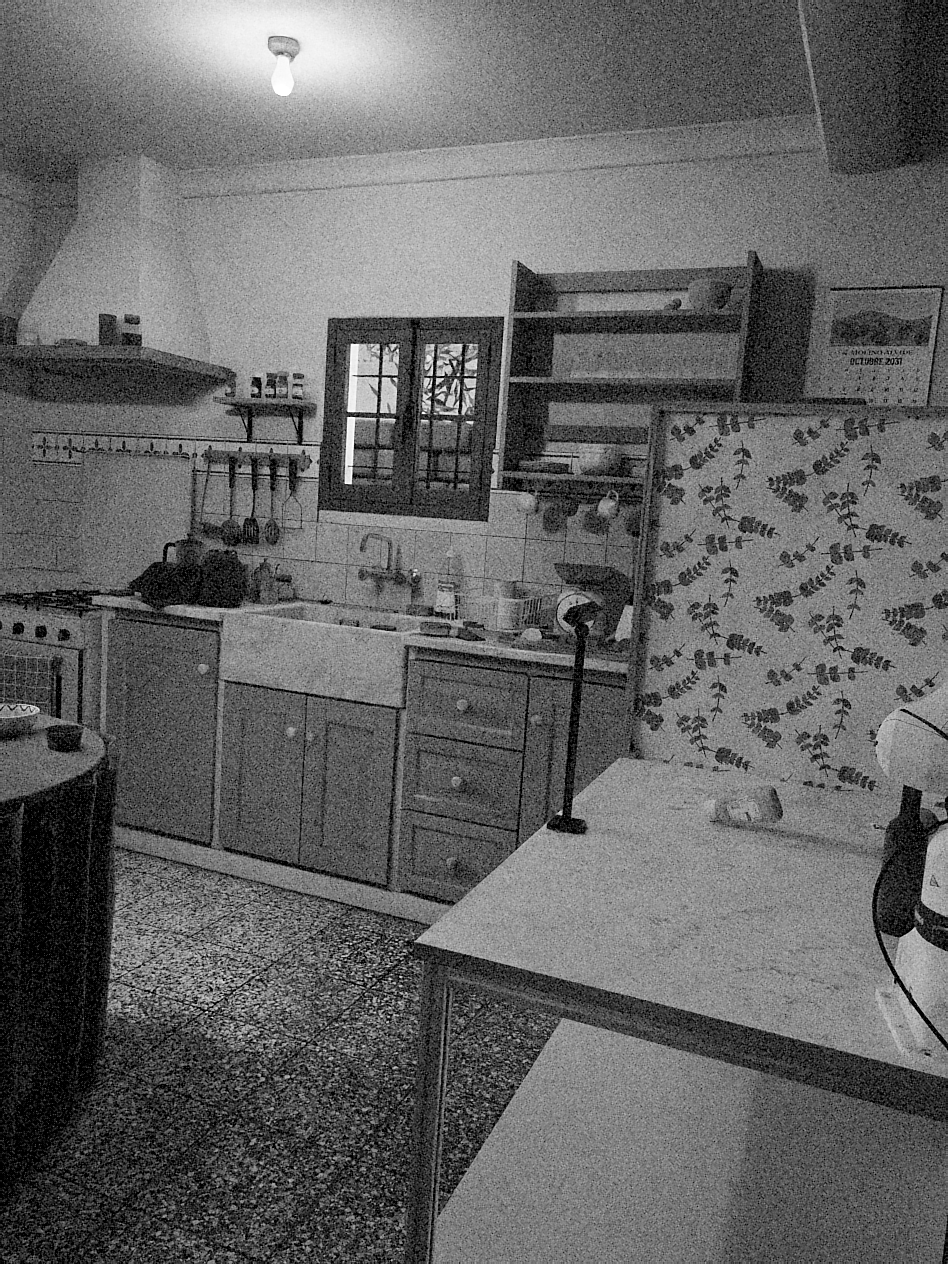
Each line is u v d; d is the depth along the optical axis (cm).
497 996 130.3
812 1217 156.9
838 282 296.0
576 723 182.5
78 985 191.8
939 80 264.1
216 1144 198.7
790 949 139.0
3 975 173.9
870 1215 158.5
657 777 226.5
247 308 379.7
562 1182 160.6
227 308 383.3
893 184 288.0
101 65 290.4
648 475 234.2
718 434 228.6
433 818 300.6
